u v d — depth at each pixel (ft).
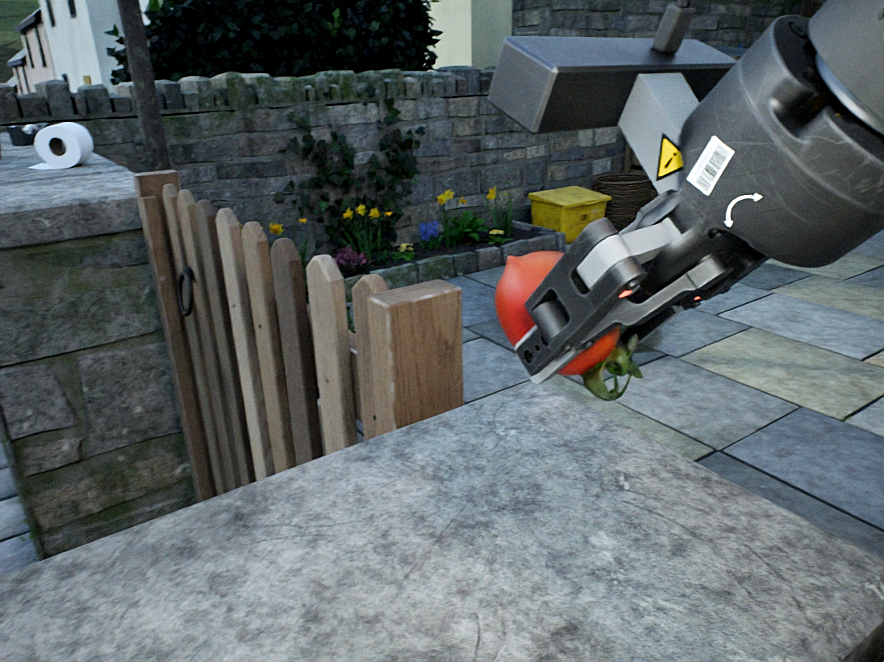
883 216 0.681
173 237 4.071
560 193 15.372
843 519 5.930
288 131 12.126
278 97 11.868
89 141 5.810
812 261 0.739
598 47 0.868
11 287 4.193
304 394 2.754
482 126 14.554
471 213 14.449
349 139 12.846
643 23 16.417
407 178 13.849
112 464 4.884
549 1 14.657
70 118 10.142
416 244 14.258
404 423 1.889
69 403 4.586
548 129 0.821
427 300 1.809
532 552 1.091
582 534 1.130
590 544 1.106
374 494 1.249
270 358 3.029
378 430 1.967
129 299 4.616
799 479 6.516
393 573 1.052
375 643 0.921
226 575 1.057
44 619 0.985
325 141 12.499
